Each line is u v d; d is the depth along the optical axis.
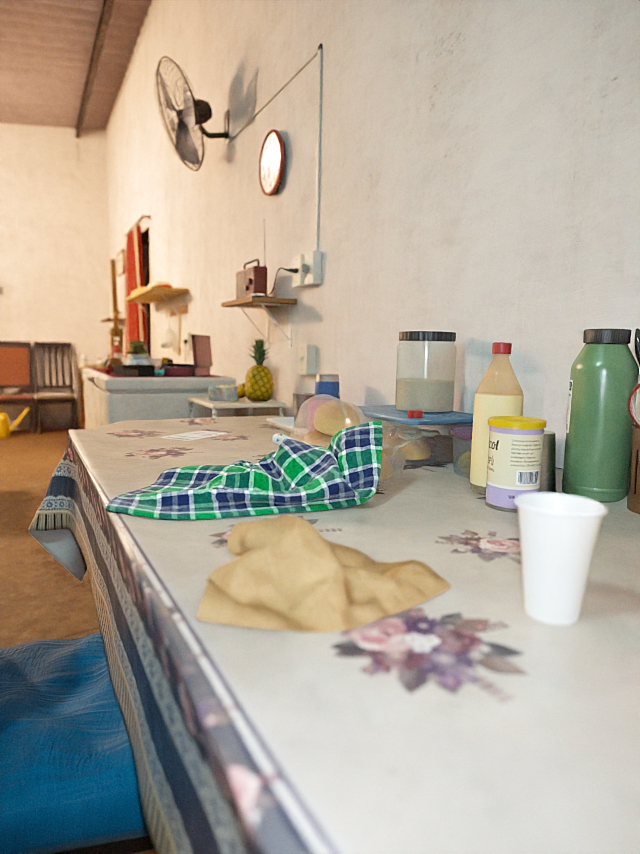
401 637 0.516
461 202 1.448
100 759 0.812
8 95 6.119
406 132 1.641
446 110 1.484
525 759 0.363
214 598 0.532
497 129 1.329
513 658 0.484
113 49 5.273
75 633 2.139
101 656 1.058
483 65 1.361
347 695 0.427
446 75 1.479
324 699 0.421
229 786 0.353
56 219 7.160
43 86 5.956
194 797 0.482
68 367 7.429
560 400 1.202
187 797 0.501
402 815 0.314
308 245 2.234
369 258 1.844
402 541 0.779
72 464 1.672
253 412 2.861
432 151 1.541
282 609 0.558
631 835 0.306
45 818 0.744
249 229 2.807
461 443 1.371
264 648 0.490
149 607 0.567
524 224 1.269
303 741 0.369
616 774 0.352
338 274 2.030
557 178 1.186
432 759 0.361
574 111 1.144
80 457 1.310
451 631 0.529
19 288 7.075
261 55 2.582
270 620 0.526
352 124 1.904
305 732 0.380
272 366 2.614
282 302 2.312
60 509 1.716
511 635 0.524
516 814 0.319
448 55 1.469
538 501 0.592
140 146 5.234
